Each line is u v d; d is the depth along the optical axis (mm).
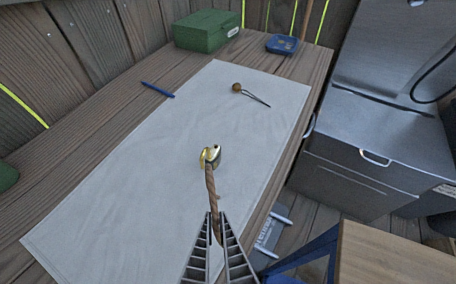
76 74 510
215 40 636
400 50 812
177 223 316
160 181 364
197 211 328
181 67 605
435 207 941
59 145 427
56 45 443
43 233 305
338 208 1158
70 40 464
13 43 384
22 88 419
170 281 262
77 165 391
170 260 280
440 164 711
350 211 1116
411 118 873
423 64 807
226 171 374
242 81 546
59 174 378
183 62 624
